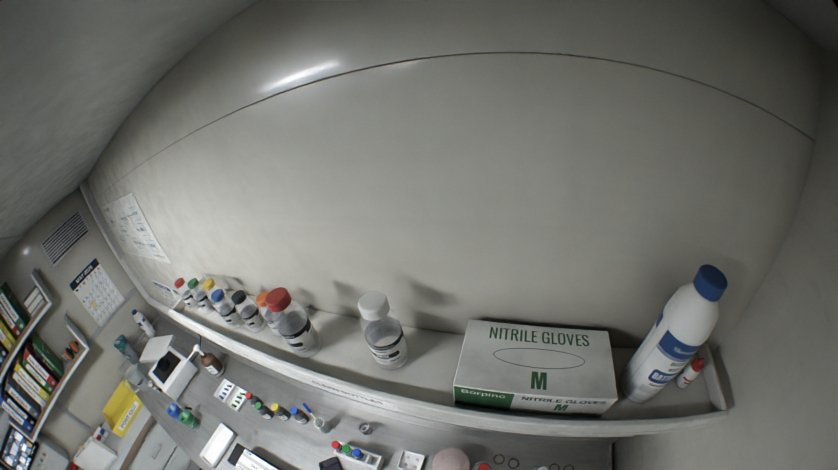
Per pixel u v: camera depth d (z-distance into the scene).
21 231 0.363
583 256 0.338
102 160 0.596
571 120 0.243
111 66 0.149
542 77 0.225
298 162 0.379
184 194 0.521
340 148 0.346
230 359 1.237
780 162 0.128
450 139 0.300
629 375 0.334
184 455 1.224
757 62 0.085
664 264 0.297
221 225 0.542
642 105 0.200
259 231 0.508
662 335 0.263
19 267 0.425
